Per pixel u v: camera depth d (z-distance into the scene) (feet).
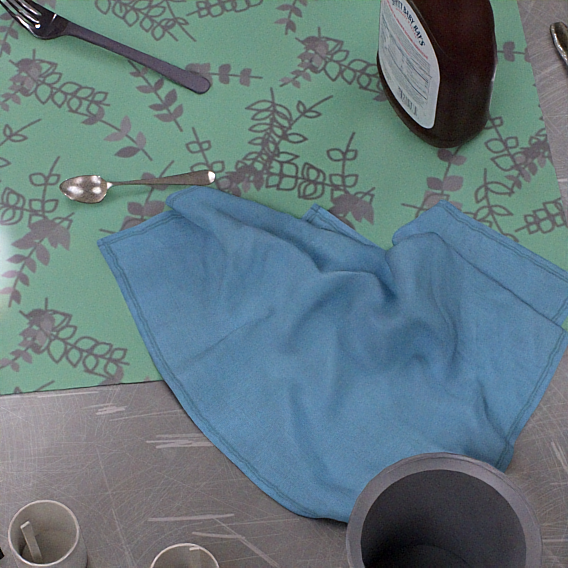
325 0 4.280
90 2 4.266
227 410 3.717
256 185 4.006
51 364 3.767
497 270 3.897
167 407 3.724
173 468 3.653
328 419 3.709
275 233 3.917
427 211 3.943
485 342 3.802
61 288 3.862
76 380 3.748
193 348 3.786
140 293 3.854
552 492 3.638
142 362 3.772
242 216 3.901
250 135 4.075
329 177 4.020
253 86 4.146
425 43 3.714
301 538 3.579
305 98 4.131
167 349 3.785
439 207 3.949
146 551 3.560
